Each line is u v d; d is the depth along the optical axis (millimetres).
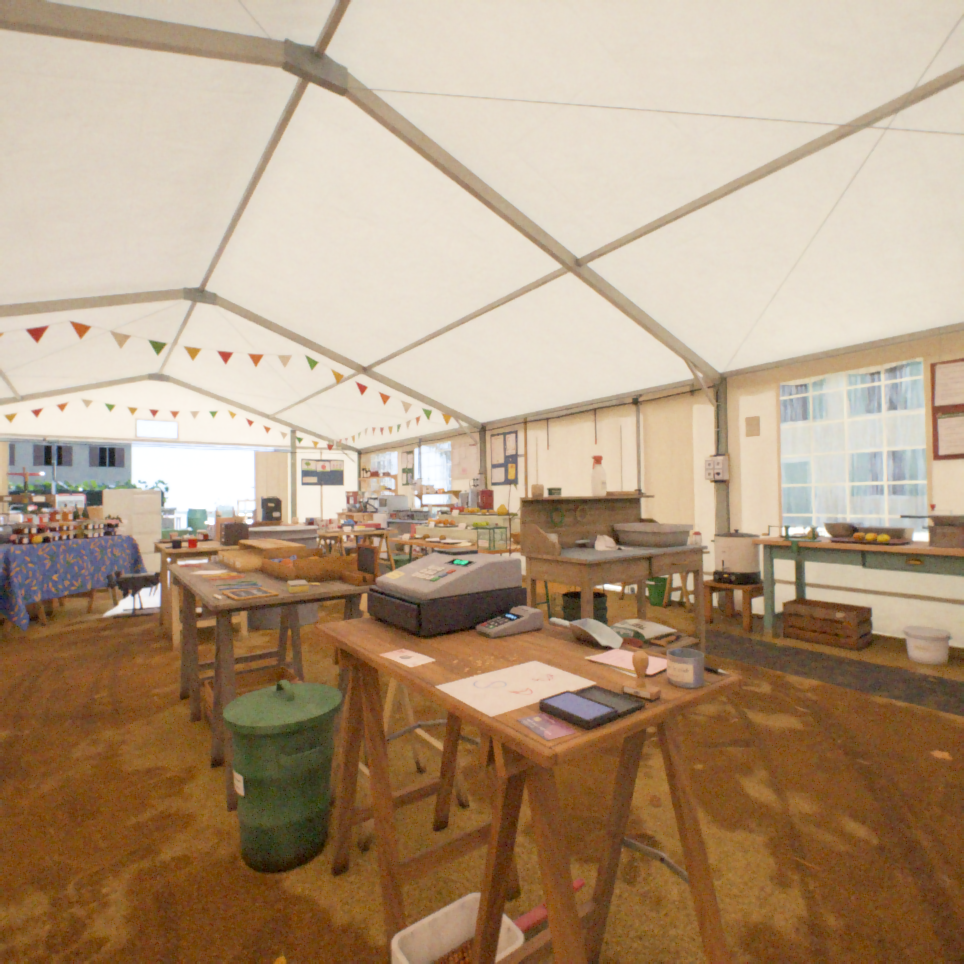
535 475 7502
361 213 4191
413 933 1246
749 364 4996
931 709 2731
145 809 1943
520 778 934
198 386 10549
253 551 3138
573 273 4107
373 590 1590
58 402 9290
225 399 10776
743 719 2645
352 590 2150
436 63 2855
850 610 4040
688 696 945
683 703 927
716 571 4576
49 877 1595
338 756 1967
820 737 2438
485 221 3960
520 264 4363
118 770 2229
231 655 2054
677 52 2496
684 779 1063
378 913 1439
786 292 3897
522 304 4920
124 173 3573
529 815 1873
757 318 4284
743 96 2630
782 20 2274
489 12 2537
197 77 2913
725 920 1398
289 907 1465
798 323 4221
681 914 1420
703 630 3305
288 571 2325
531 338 5460
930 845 1681
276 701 1677
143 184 3760
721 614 4968
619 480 6296
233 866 1633
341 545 5706
